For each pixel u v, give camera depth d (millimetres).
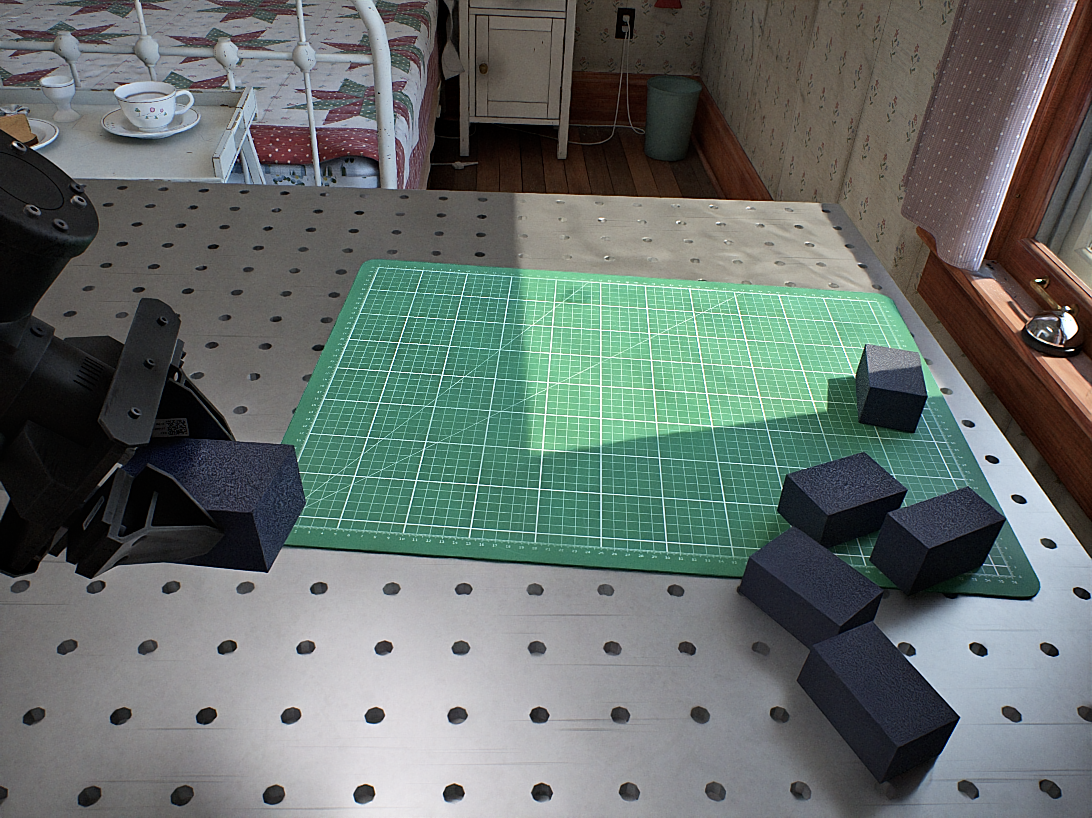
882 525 653
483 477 728
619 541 678
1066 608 651
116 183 1146
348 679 570
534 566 656
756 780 529
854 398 845
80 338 422
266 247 1029
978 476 762
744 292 998
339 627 603
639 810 511
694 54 3623
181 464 433
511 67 3218
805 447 781
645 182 3290
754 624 624
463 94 3259
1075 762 550
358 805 504
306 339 881
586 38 3566
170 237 1036
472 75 3222
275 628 599
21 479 358
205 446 444
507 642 600
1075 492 1273
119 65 2133
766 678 588
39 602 607
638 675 584
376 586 633
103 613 602
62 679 560
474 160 3373
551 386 835
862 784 531
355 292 953
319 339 882
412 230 1083
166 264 985
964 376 1609
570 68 3221
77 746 524
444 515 690
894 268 1891
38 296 353
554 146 3531
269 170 1813
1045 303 1434
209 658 578
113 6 2550
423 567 650
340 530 672
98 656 575
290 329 894
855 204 2097
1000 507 731
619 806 512
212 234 1048
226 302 928
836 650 560
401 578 640
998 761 548
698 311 959
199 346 861
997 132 1324
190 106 1437
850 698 538
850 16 2140
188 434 453
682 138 3418
